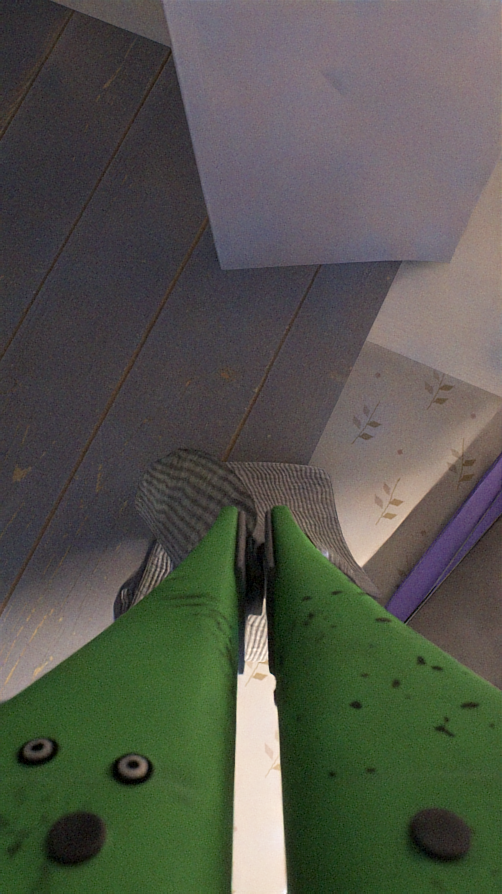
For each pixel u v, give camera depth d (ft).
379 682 0.237
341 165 0.976
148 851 0.172
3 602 1.191
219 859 0.188
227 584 0.323
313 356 1.249
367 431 1.220
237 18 0.714
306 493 1.136
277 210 1.089
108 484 1.222
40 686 0.239
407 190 1.046
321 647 0.261
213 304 1.278
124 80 1.379
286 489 1.127
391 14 0.717
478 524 1.136
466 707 0.223
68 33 1.406
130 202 1.327
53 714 0.221
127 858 0.170
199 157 0.944
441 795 0.186
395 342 1.251
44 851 0.171
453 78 0.812
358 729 0.213
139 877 0.165
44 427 1.248
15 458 1.239
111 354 1.269
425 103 0.854
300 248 1.218
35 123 1.370
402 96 0.840
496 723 0.214
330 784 0.195
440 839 0.170
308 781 0.202
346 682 0.237
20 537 1.211
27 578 1.197
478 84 0.823
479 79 0.815
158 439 1.233
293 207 1.082
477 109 0.867
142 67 1.383
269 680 1.147
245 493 0.457
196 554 0.351
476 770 0.194
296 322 1.263
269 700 1.141
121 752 0.203
